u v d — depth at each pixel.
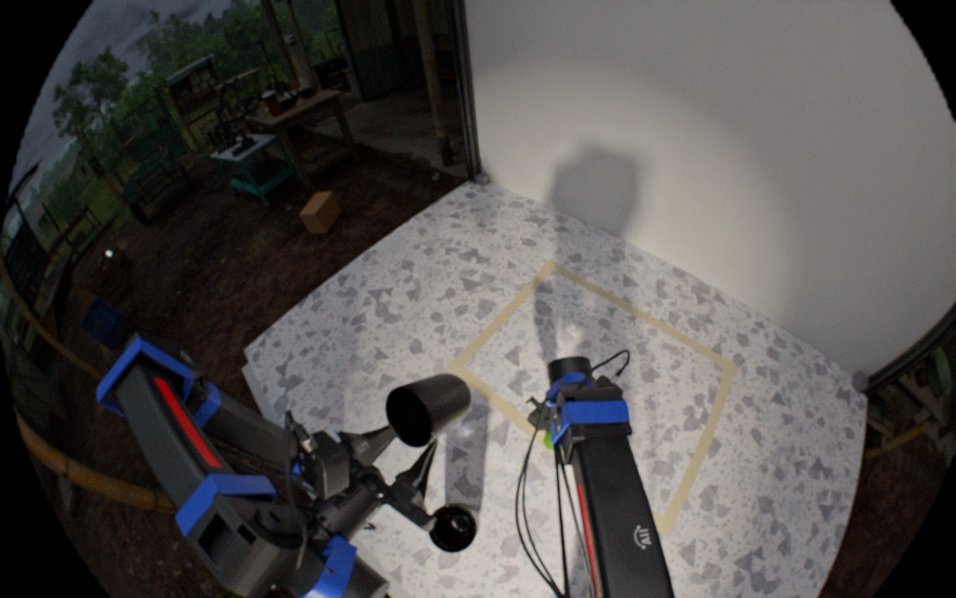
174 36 22.828
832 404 0.461
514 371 0.622
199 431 0.190
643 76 0.508
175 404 0.188
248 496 0.166
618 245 0.837
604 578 0.142
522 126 0.814
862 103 0.227
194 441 0.171
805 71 0.282
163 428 0.154
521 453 0.515
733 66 0.374
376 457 0.322
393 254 0.873
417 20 1.654
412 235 0.922
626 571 0.142
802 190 0.414
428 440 0.295
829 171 0.350
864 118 0.239
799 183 0.412
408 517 0.239
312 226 2.150
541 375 0.612
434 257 0.852
